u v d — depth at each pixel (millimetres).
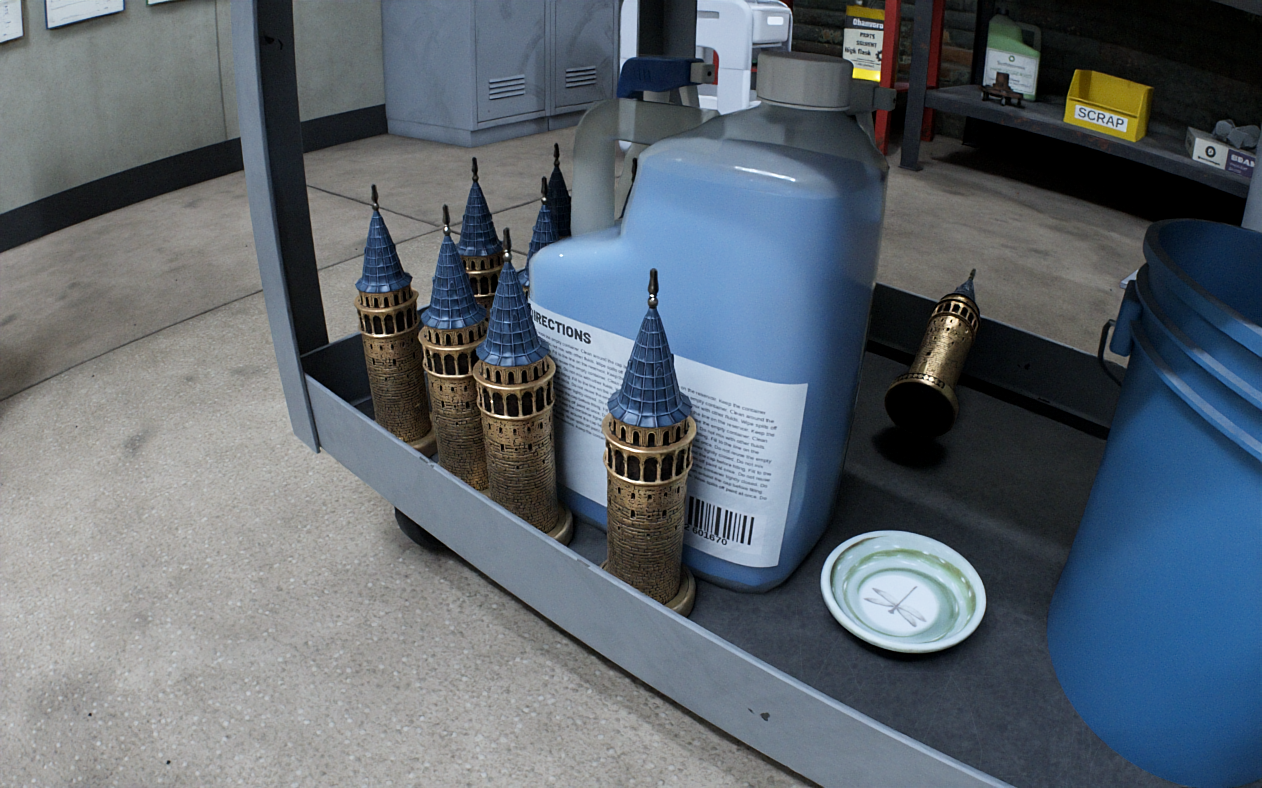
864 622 390
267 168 437
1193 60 1798
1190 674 258
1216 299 230
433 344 433
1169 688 269
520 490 427
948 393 529
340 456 523
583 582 370
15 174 1388
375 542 647
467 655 541
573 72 2214
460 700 502
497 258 539
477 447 468
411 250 1301
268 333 1009
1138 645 286
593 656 546
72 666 469
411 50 2053
